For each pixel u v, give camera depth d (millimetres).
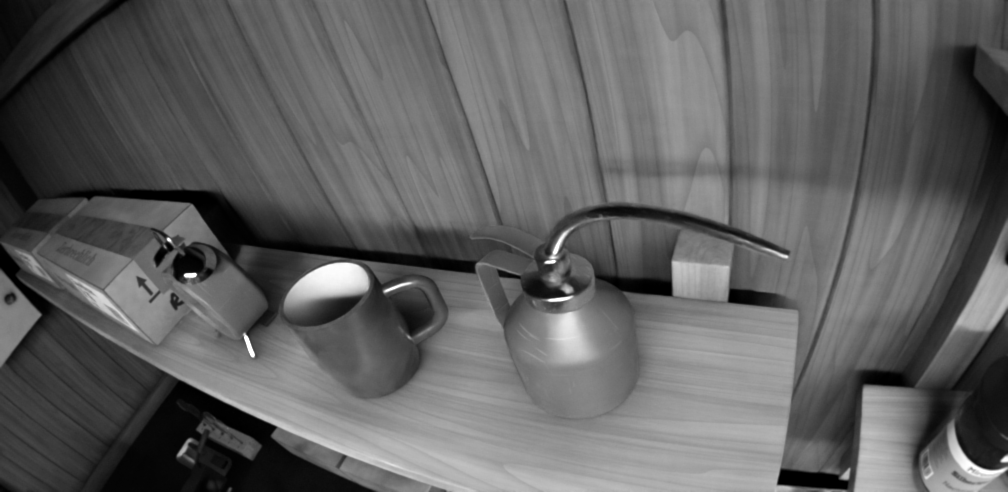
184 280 378
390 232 541
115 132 624
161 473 1310
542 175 409
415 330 398
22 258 720
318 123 456
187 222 523
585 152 376
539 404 342
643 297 403
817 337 417
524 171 413
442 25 336
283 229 624
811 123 282
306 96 435
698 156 340
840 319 388
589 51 313
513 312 317
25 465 1067
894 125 251
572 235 446
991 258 236
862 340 393
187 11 399
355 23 357
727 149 327
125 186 744
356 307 330
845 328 392
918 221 288
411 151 441
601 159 376
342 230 574
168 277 395
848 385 443
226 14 388
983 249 249
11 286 960
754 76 278
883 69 229
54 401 1211
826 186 309
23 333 996
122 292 457
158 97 519
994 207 231
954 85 208
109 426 1404
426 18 335
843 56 239
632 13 280
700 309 379
